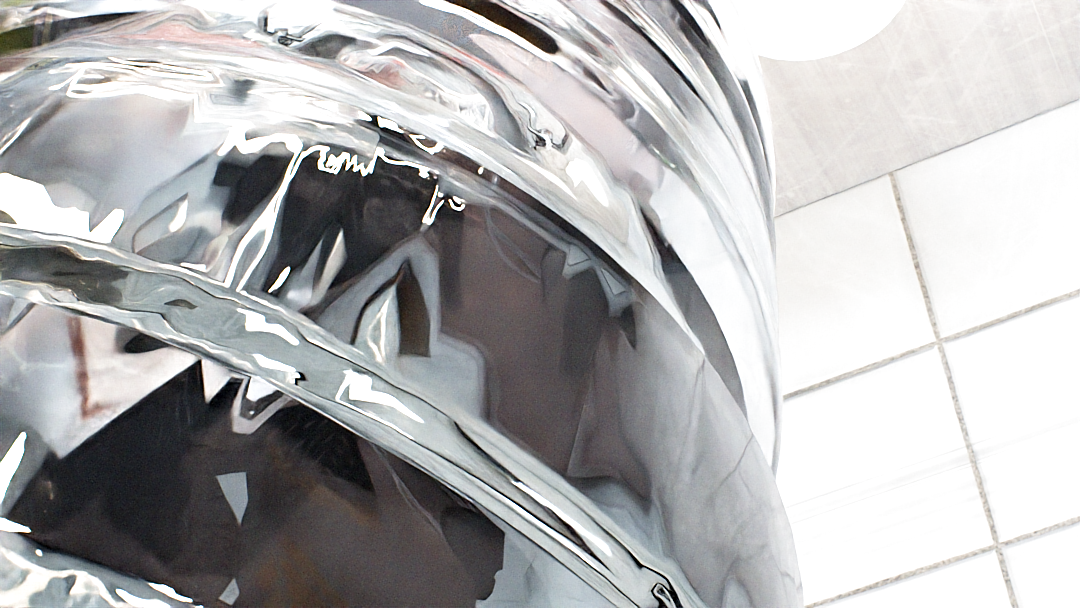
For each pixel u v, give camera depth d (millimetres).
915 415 1106
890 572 1053
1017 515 1038
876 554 1063
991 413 1084
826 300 1187
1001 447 1068
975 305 1133
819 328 1176
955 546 1044
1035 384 1082
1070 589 999
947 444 1085
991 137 1204
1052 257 1129
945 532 1052
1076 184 1153
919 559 1049
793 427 1141
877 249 1192
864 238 1202
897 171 1223
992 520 1043
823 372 1155
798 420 1142
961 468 1072
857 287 1182
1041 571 1012
